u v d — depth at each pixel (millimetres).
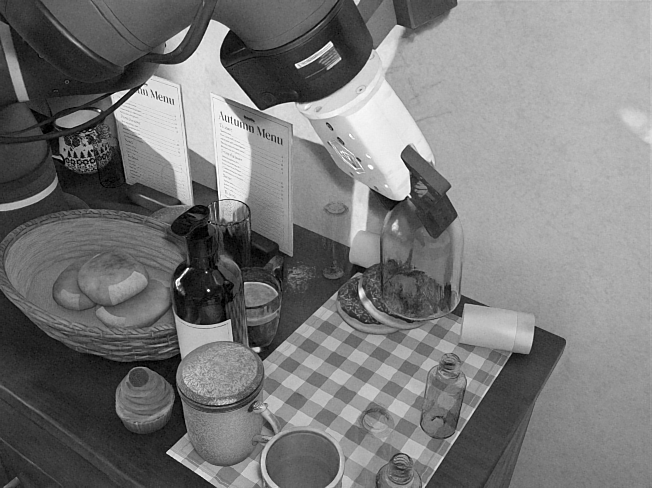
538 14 733
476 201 895
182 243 941
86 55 432
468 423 778
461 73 818
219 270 694
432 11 511
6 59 767
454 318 920
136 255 984
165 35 448
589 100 746
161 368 833
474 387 821
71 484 869
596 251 830
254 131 923
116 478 728
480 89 814
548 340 892
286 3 436
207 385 647
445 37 807
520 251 893
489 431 770
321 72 476
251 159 955
